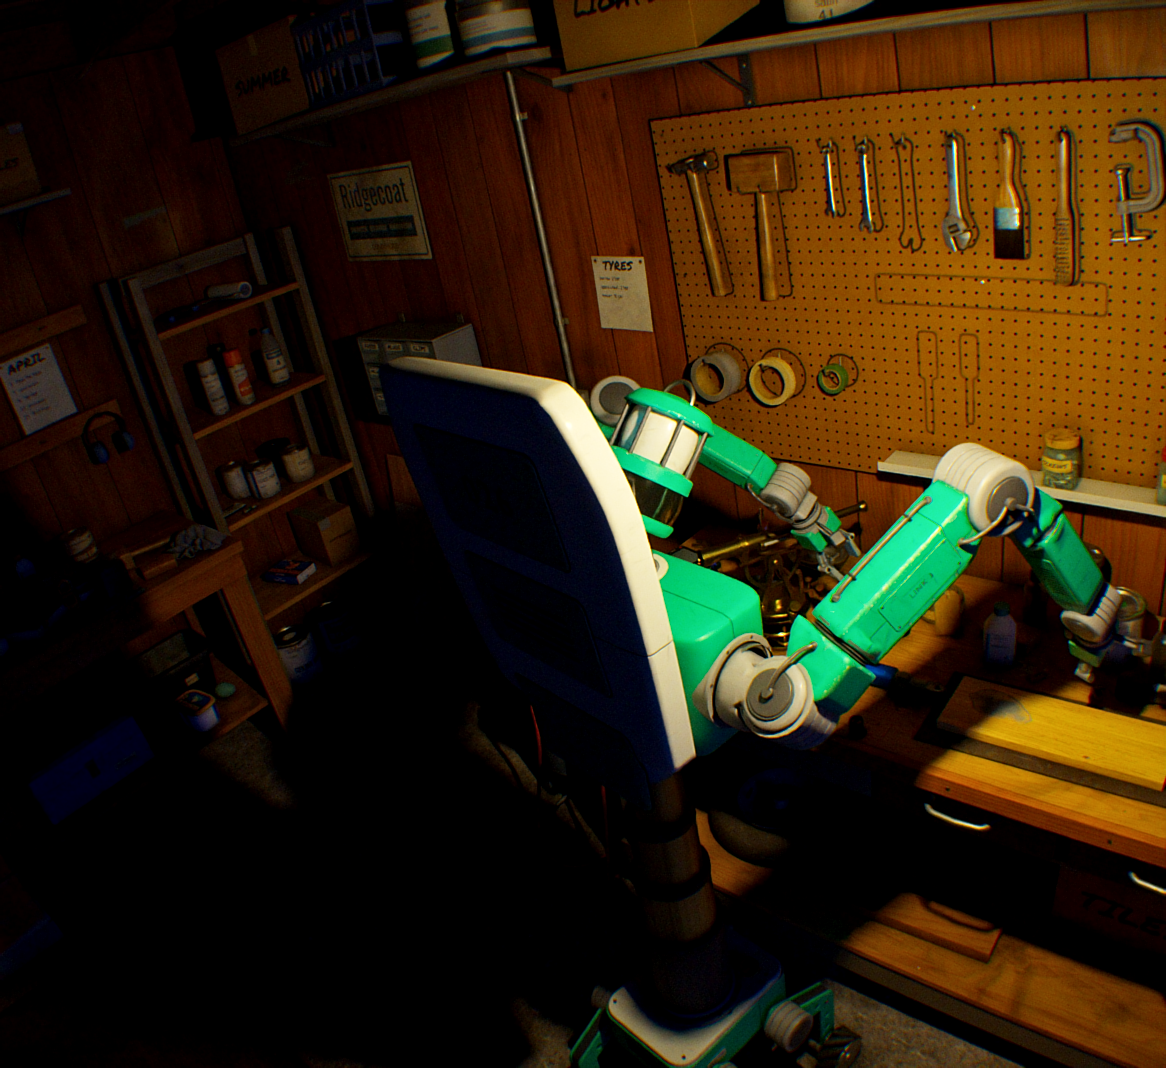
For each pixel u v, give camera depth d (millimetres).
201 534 2798
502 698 3353
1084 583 1155
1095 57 1284
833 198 1707
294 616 3761
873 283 1738
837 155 1656
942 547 1048
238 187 3197
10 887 2393
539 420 902
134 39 2844
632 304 2218
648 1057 1618
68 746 2703
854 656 1060
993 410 1689
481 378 977
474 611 1337
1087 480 1608
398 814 2896
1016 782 1370
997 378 1653
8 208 2385
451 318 2718
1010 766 1404
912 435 1840
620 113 1968
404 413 1139
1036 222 1464
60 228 2751
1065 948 1731
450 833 2776
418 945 2389
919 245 1635
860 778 1625
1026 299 1542
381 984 2283
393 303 2878
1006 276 1548
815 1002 1729
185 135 3009
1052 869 1924
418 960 2341
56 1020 2266
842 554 2088
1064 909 1759
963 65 1437
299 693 3470
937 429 1793
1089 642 1268
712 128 1807
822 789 2330
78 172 2757
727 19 1536
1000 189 1449
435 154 2427
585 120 2041
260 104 2386
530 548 1075
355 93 2109
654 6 1506
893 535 1082
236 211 3227
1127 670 1537
